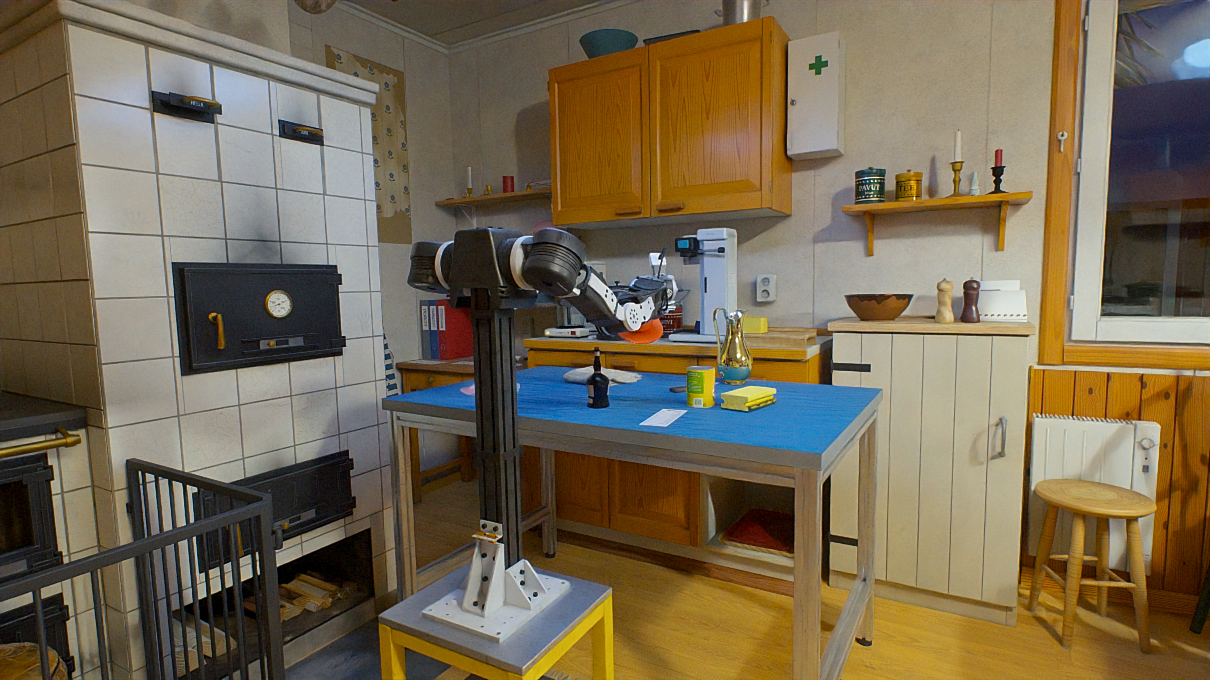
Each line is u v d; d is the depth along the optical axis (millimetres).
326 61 2776
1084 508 1800
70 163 1389
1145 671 1738
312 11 1575
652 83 2465
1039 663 1784
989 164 2181
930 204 2102
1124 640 1887
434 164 3347
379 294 2085
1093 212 2029
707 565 2365
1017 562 1920
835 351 2138
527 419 1550
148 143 1486
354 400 2012
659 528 2393
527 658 1076
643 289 1361
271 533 1182
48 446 1357
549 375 2248
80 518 1475
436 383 3042
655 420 1476
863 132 2379
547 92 3100
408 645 1193
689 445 1314
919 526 2053
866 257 2415
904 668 1774
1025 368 1861
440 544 2696
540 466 2511
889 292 2385
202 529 1043
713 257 2261
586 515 2565
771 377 2111
